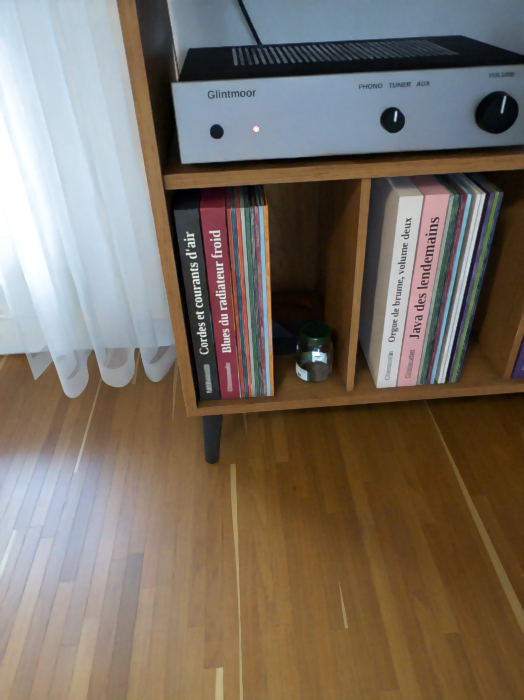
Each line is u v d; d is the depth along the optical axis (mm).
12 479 933
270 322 765
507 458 933
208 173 626
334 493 886
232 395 841
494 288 866
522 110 611
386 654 681
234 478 918
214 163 652
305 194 992
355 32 894
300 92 583
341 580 763
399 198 666
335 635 702
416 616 718
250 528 837
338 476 914
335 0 864
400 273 730
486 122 599
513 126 622
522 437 972
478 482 894
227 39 886
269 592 752
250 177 632
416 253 715
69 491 908
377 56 672
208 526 843
